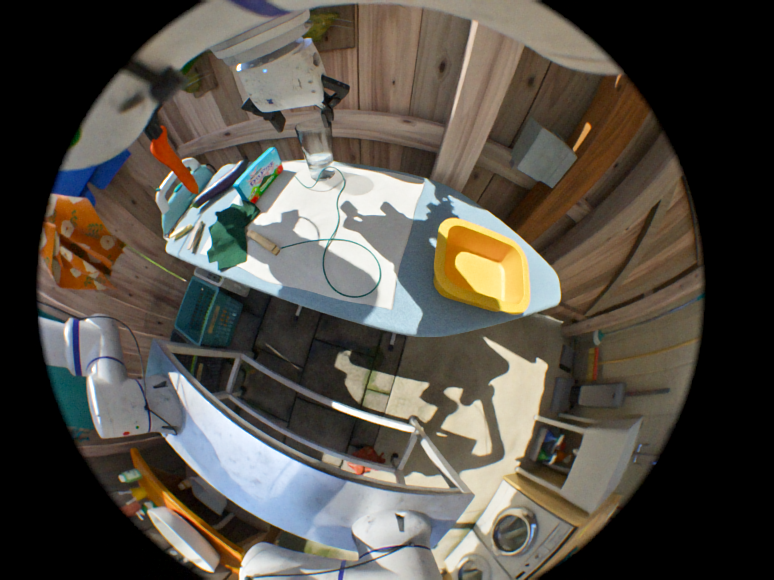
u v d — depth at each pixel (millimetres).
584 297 714
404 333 291
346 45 176
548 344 1095
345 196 374
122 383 135
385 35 148
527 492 437
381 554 101
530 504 332
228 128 400
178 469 401
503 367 1058
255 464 263
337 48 184
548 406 914
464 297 241
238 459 261
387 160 526
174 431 234
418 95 295
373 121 374
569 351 1056
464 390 1019
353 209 362
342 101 350
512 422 910
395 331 292
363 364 1081
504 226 363
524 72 119
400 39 154
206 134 423
